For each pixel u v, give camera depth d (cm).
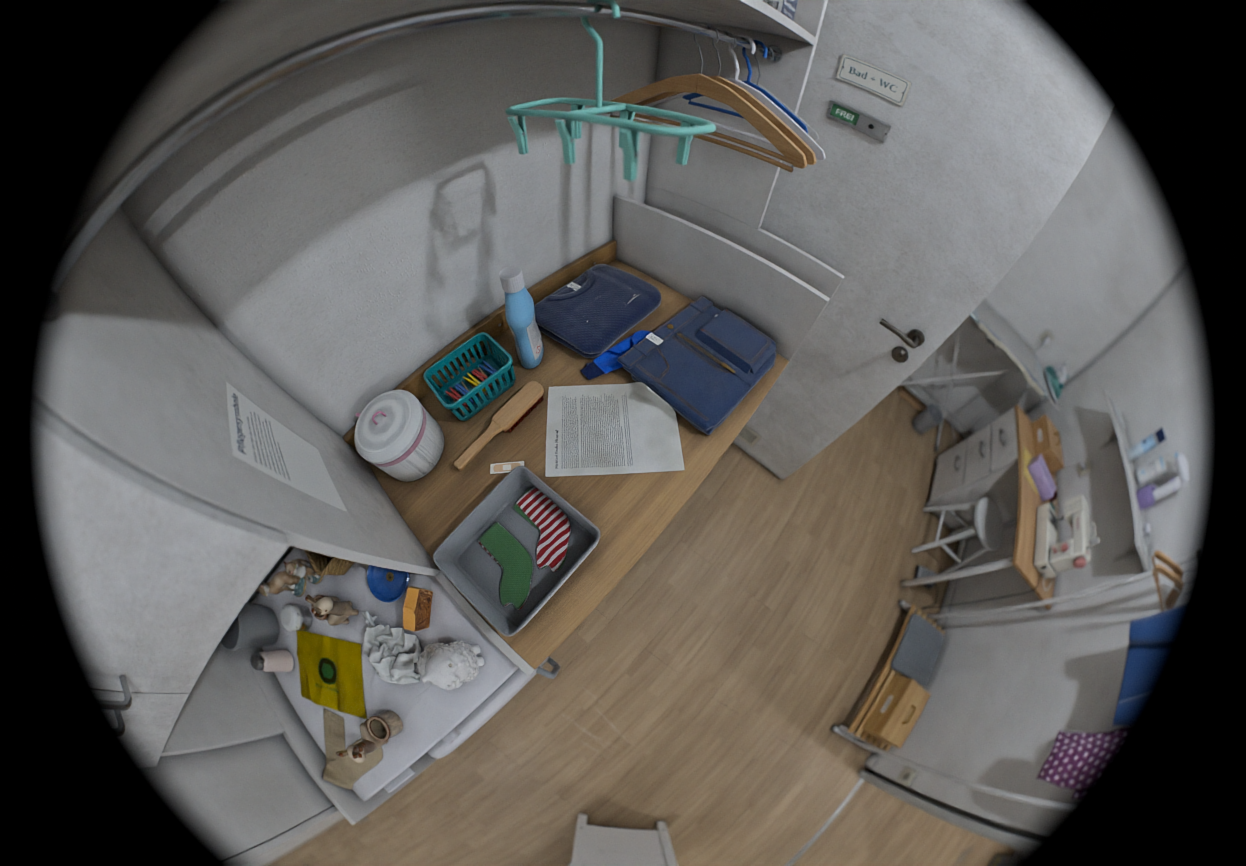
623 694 112.0
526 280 78.2
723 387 71.0
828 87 38.9
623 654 120.4
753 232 75.8
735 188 69.2
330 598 44.3
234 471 18.3
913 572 134.0
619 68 47.3
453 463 64.8
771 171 59.6
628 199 78.2
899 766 68.6
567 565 56.5
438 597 55.0
